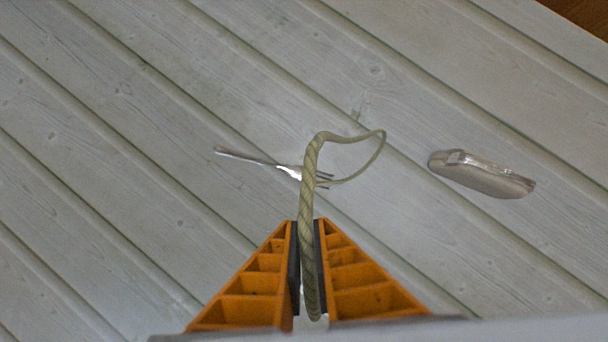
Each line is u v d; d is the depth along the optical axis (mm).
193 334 54
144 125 476
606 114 405
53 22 508
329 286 67
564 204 402
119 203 471
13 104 505
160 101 476
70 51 500
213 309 65
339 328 52
